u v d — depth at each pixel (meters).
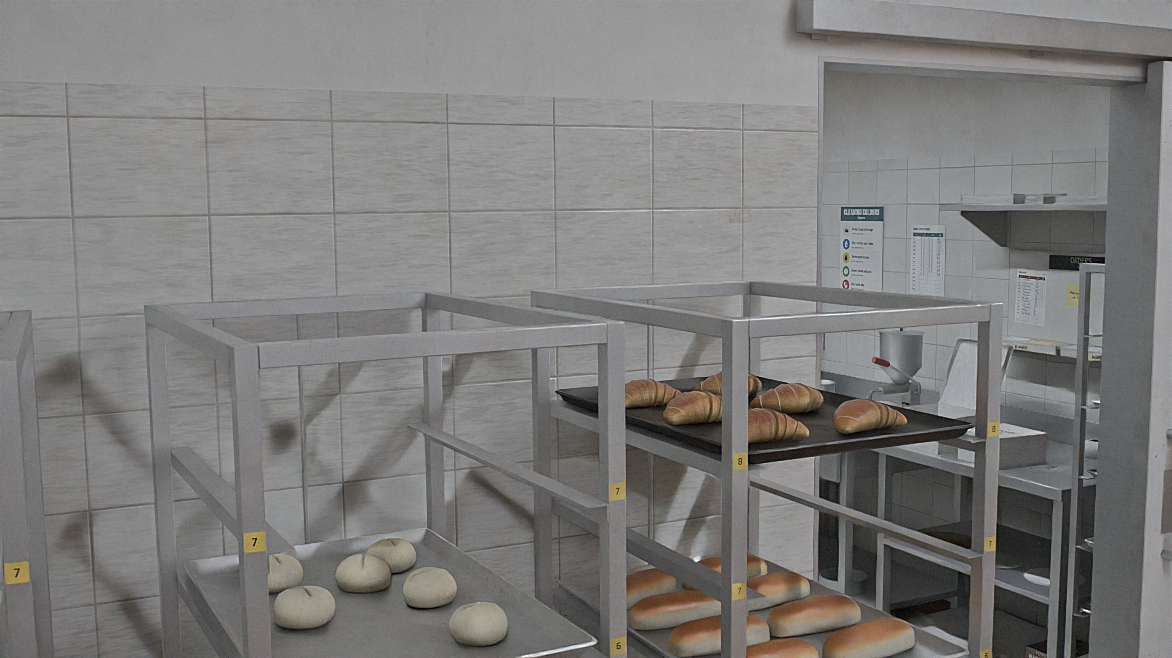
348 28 1.922
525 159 2.082
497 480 2.115
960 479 4.867
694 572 1.646
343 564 1.713
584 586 2.102
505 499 2.125
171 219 1.828
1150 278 2.769
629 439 1.794
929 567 5.167
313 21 1.896
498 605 1.647
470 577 1.771
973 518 1.724
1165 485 2.844
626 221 2.182
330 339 1.261
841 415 1.727
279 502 1.944
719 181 2.264
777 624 1.844
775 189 2.323
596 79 2.128
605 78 2.136
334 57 1.916
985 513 1.704
